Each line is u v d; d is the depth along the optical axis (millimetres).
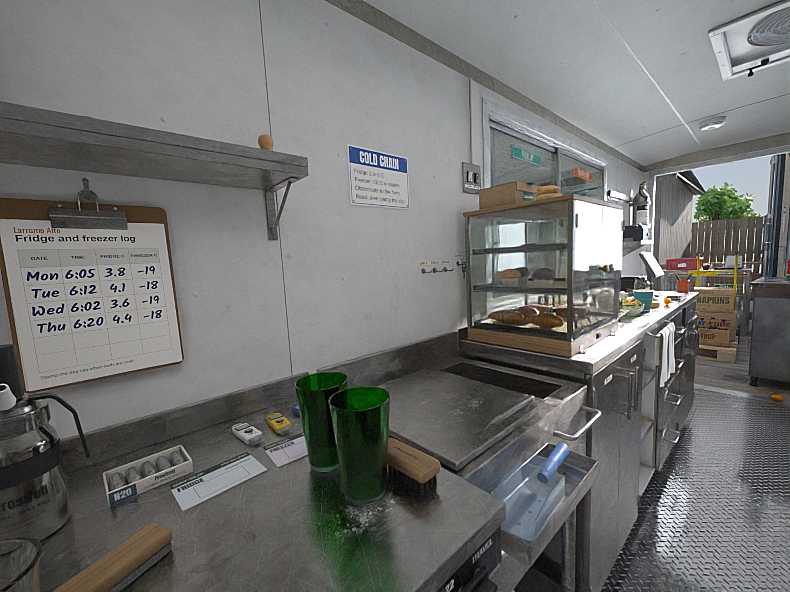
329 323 952
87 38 595
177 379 712
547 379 1026
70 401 604
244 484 536
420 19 1066
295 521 453
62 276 573
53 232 564
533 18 1118
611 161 2481
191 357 727
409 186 1133
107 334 613
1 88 532
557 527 586
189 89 700
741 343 4217
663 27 1225
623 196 2646
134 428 651
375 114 1023
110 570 358
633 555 1368
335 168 940
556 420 835
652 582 1253
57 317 570
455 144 1282
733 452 2013
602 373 1039
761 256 7733
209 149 577
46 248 559
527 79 1470
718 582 1241
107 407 638
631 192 2848
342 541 416
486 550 451
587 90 1623
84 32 592
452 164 1276
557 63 1381
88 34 595
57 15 569
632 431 1321
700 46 1358
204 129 722
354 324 1010
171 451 614
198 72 710
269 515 466
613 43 1290
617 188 2606
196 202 719
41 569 397
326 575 372
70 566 400
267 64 803
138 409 670
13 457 416
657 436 1729
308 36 868
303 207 883
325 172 920
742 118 2165
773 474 1805
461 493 491
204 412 731
